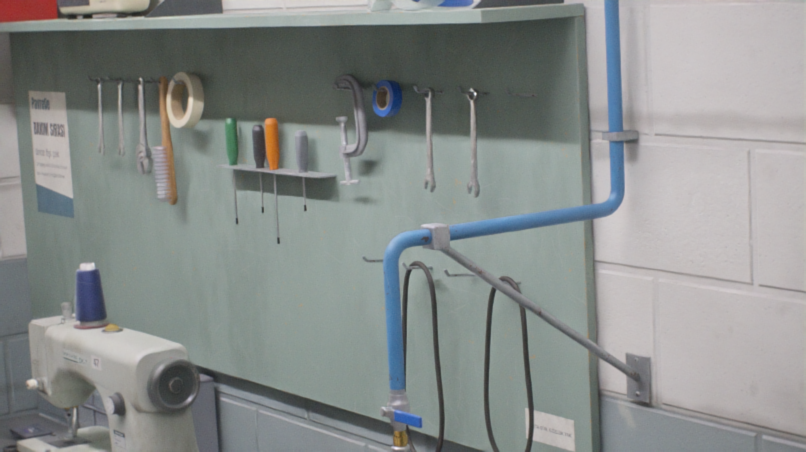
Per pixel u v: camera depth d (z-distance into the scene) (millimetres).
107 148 4036
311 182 3339
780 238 2416
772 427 2471
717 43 2470
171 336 3887
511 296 2523
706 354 2561
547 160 2766
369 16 2801
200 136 3671
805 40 2339
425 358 3102
